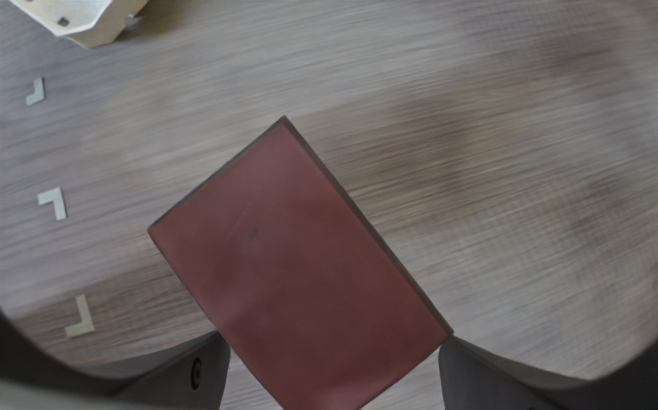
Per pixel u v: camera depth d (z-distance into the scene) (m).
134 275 0.360
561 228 0.393
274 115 0.381
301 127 0.381
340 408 0.132
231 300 0.134
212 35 0.382
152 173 0.368
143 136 0.370
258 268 0.135
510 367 0.101
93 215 0.361
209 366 0.131
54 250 0.355
